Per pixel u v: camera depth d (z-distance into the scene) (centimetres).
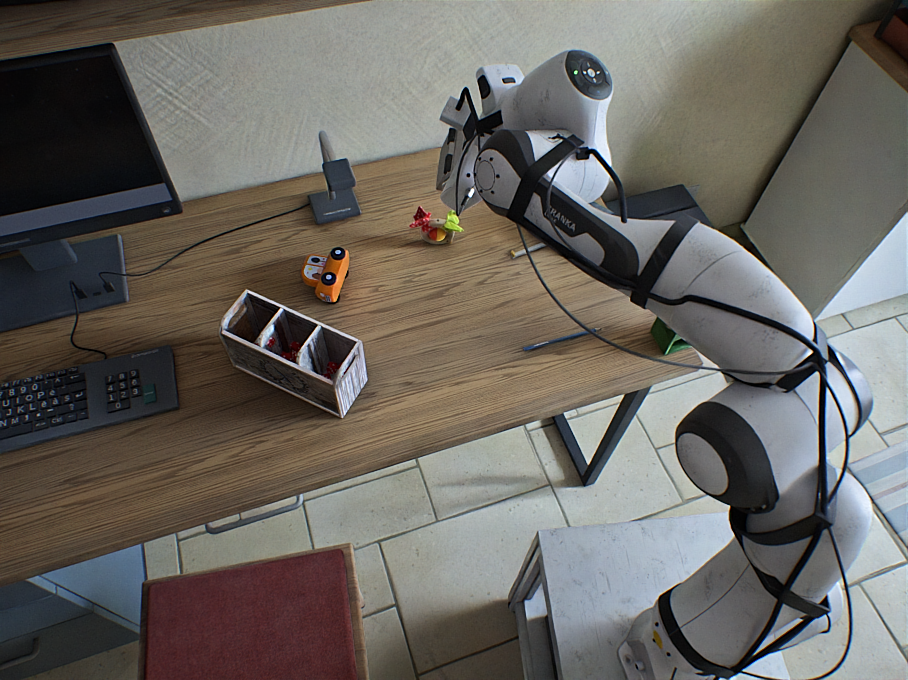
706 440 65.6
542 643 157.7
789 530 66.8
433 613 174.6
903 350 223.8
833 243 200.2
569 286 139.6
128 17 95.5
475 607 175.7
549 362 129.6
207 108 134.8
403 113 152.0
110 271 135.6
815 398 66.7
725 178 215.8
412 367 127.9
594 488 194.2
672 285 69.1
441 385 126.1
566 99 79.6
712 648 82.0
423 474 194.7
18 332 128.9
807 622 77.0
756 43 171.3
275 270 139.1
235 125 140.1
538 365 129.2
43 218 122.7
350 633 127.7
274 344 119.8
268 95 137.0
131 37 96.1
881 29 169.4
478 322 134.0
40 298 131.6
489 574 180.3
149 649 124.6
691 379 215.0
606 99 80.1
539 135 79.9
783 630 84.1
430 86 148.5
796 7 165.8
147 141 118.0
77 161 116.5
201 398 122.9
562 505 191.2
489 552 183.4
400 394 124.8
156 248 141.0
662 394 211.5
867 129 179.0
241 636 126.4
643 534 127.8
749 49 172.2
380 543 183.7
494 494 192.2
